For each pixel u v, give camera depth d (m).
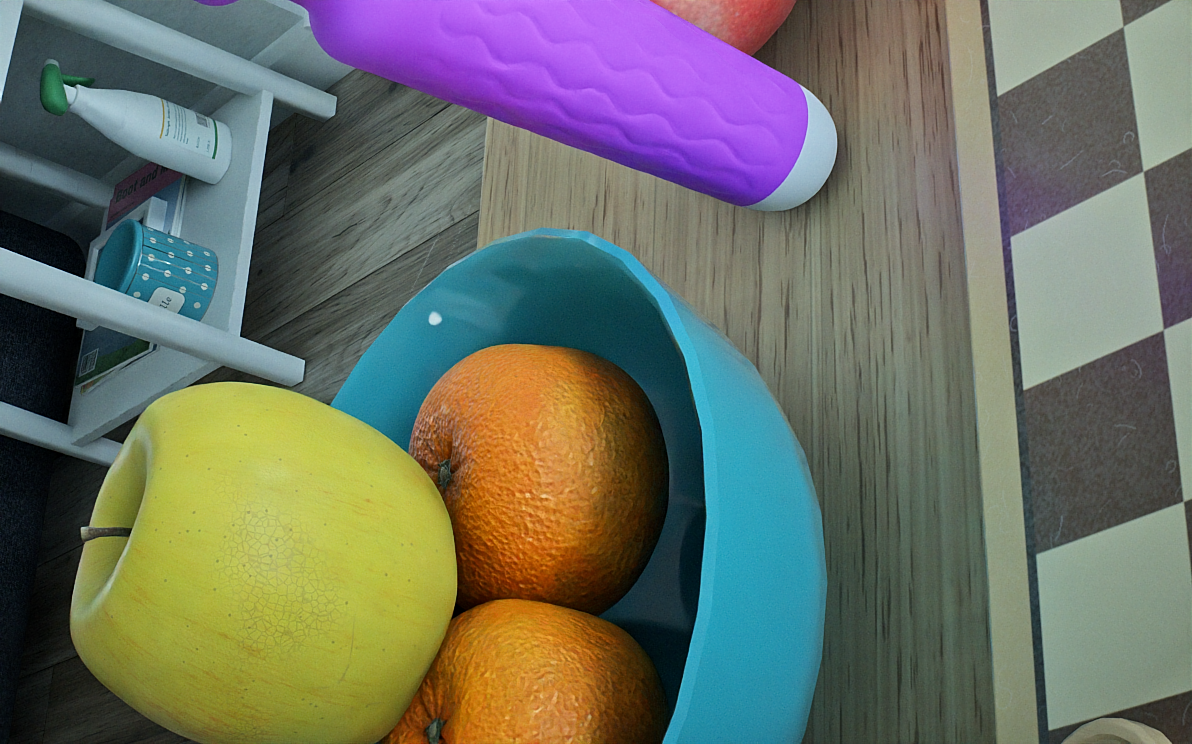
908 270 0.451
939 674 0.398
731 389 0.401
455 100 0.436
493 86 0.430
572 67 0.433
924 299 0.443
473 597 0.429
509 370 0.435
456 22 0.417
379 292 2.236
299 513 0.394
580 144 0.452
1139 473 0.363
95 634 0.393
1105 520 0.365
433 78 0.426
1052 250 0.402
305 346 2.329
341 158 2.434
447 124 2.253
